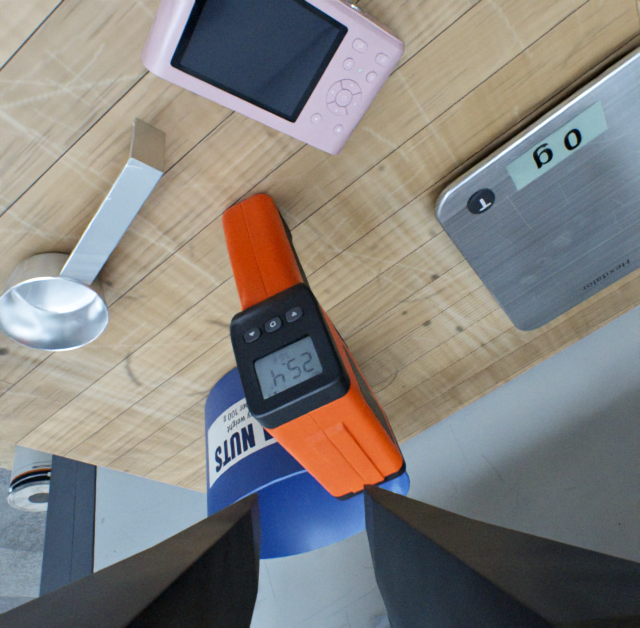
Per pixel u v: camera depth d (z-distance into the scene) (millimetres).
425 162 310
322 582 572
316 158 288
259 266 250
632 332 507
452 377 502
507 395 549
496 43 268
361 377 252
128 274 309
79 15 210
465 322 441
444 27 255
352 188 309
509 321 459
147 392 393
